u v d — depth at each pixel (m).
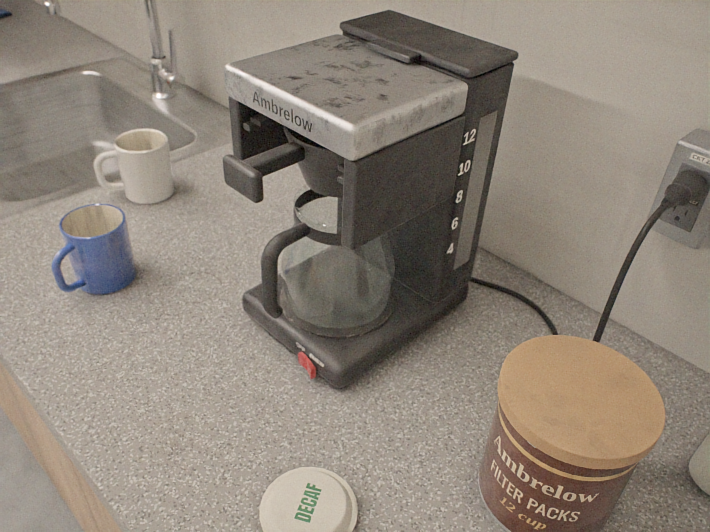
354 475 0.644
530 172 0.849
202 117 1.280
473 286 0.891
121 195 1.042
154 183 1.003
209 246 0.941
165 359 0.759
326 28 1.018
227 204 1.033
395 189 0.601
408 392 0.733
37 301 0.831
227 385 0.731
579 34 0.722
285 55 0.643
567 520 0.553
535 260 0.905
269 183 1.091
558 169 0.815
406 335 0.767
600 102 0.737
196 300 0.845
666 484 0.650
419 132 0.588
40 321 0.802
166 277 0.880
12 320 0.801
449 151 0.638
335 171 0.622
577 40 0.727
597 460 0.491
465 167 0.674
